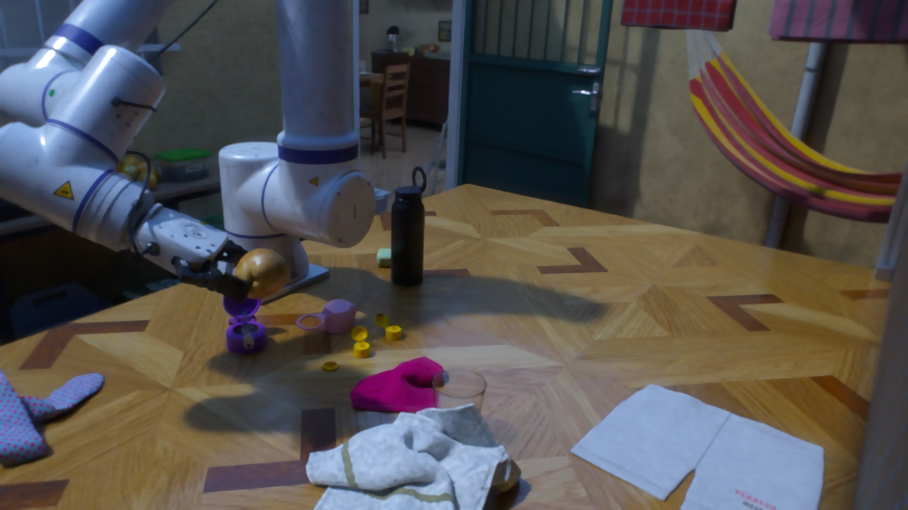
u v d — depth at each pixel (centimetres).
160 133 294.9
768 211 377.8
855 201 261.0
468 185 236.8
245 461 93.2
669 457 97.0
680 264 171.5
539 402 109.7
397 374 110.7
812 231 367.1
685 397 111.3
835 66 340.1
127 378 111.8
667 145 401.7
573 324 137.0
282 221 134.1
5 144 84.1
